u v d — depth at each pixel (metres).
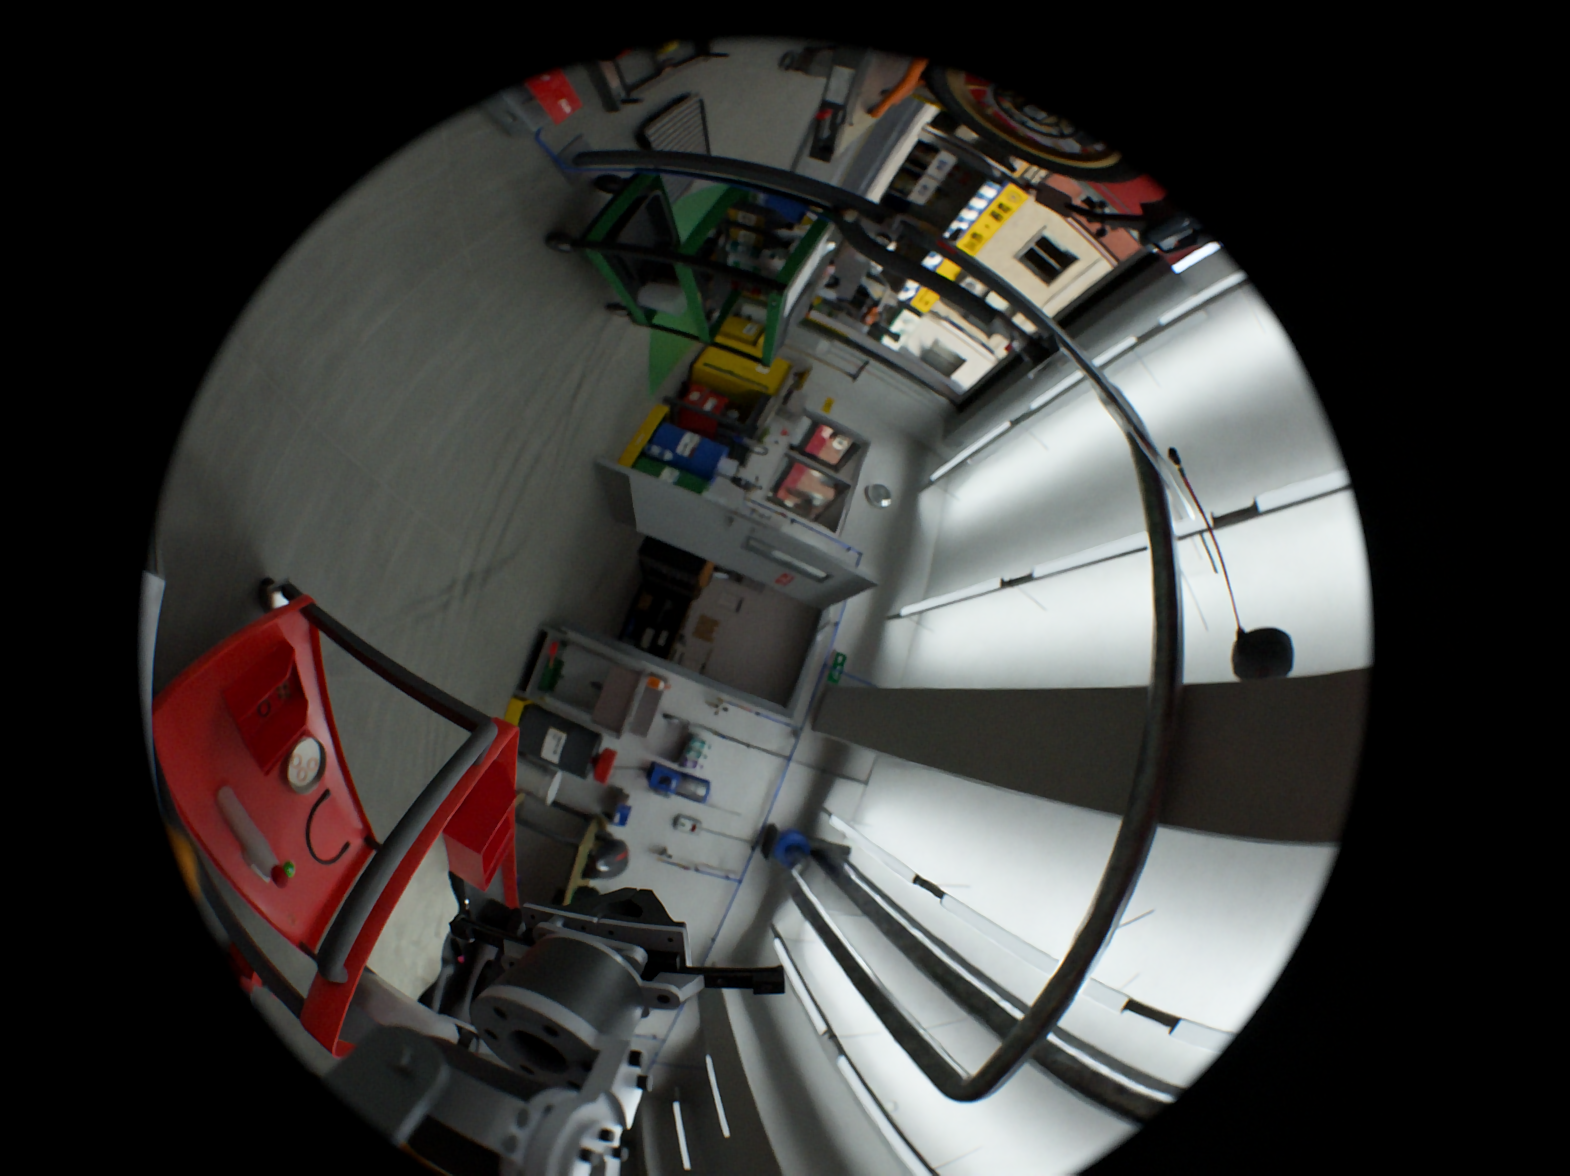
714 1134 1.776
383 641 0.903
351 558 0.639
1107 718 0.914
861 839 2.429
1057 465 2.236
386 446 0.601
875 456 3.824
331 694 0.666
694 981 0.123
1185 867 0.650
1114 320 1.102
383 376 0.448
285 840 0.296
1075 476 2.024
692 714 3.162
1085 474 1.920
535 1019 0.065
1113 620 1.544
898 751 2.062
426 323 0.464
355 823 0.615
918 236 0.514
